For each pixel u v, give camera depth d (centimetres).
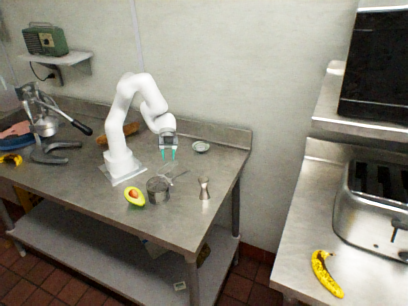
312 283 91.1
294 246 102.4
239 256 202.0
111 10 162.5
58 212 215.8
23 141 178.9
